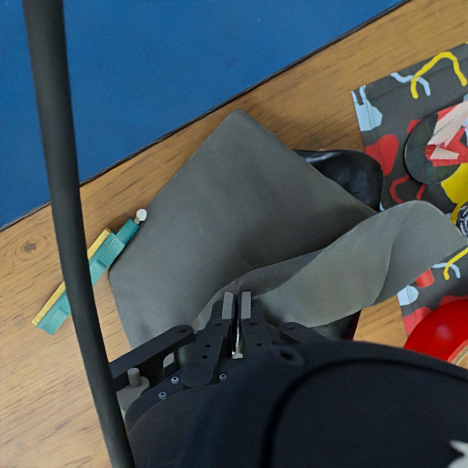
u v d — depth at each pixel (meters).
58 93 0.060
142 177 0.315
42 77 0.058
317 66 0.300
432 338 0.350
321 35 1.070
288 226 0.282
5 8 0.997
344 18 1.061
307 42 1.072
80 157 1.120
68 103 0.062
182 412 0.118
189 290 0.328
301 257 0.256
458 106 0.308
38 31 0.054
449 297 0.369
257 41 1.063
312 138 0.316
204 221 0.308
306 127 0.313
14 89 1.054
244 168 0.282
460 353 0.325
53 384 0.367
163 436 0.113
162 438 0.112
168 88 1.082
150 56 1.054
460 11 0.295
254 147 0.276
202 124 0.306
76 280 0.077
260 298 0.280
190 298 0.331
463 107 0.307
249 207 0.290
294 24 1.057
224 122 0.281
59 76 0.059
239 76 1.086
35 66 0.058
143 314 0.329
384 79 0.305
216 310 0.238
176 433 0.111
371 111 0.312
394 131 0.318
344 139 0.318
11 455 0.388
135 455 0.114
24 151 1.104
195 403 0.120
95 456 0.396
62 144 0.065
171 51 1.054
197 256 0.317
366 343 0.050
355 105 0.310
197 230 0.311
